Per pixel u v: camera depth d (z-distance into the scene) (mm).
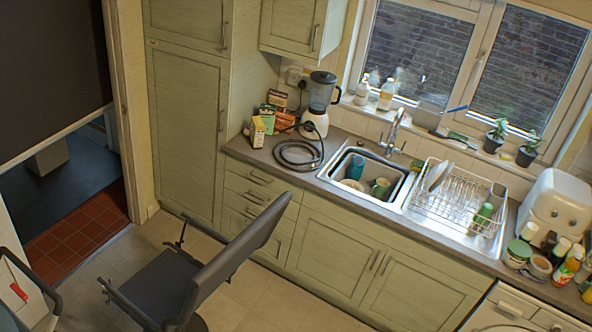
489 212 1652
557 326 1398
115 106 2499
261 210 2394
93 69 2455
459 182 1961
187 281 2150
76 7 2164
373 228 1915
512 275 1493
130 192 2904
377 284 2070
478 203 1843
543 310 1438
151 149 2810
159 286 2133
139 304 2051
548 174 1531
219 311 2499
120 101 2438
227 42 1937
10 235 2023
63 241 3001
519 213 1705
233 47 1948
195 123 2398
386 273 1993
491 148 1841
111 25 2133
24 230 2778
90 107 2568
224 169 2428
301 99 2471
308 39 1923
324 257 2251
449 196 1894
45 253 2914
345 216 1998
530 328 1520
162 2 2078
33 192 3083
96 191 3064
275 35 2033
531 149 1717
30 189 3112
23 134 2246
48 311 2520
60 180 3181
